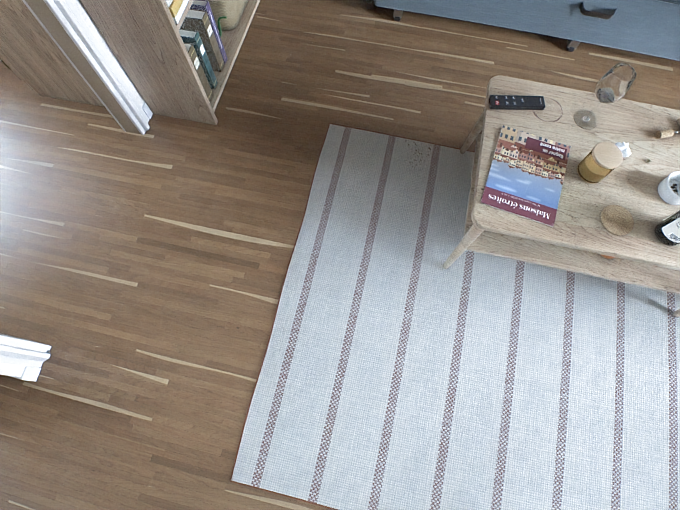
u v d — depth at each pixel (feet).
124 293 5.106
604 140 4.134
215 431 4.571
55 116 6.014
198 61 5.167
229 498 4.347
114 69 5.016
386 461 4.438
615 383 4.667
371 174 5.598
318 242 5.283
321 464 4.436
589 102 4.291
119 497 4.354
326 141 5.786
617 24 5.624
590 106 4.274
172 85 5.273
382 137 5.795
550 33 6.021
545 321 4.915
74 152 5.799
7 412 4.648
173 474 4.428
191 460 4.474
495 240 4.701
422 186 5.530
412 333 4.891
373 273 5.140
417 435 4.521
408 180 5.561
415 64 6.235
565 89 4.348
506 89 4.353
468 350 4.816
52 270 5.217
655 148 4.099
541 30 6.011
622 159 3.691
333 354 4.821
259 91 6.100
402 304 5.007
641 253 3.730
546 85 4.367
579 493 4.301
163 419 4.616
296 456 4.465
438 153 5.698
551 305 4.979
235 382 4.743
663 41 5.677
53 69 5.447
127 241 5.336
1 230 5.413
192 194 5.549
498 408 4.601
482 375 4.721
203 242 5.318
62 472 4.437
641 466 4.373
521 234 3.809
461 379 4.711
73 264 5.240
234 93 6.095
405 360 4.788
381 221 5.369
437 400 4.638
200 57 5.258
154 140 5.843
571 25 5.817
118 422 4.608
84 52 4.457
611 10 5.467
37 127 5.955
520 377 4.707
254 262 5.220
